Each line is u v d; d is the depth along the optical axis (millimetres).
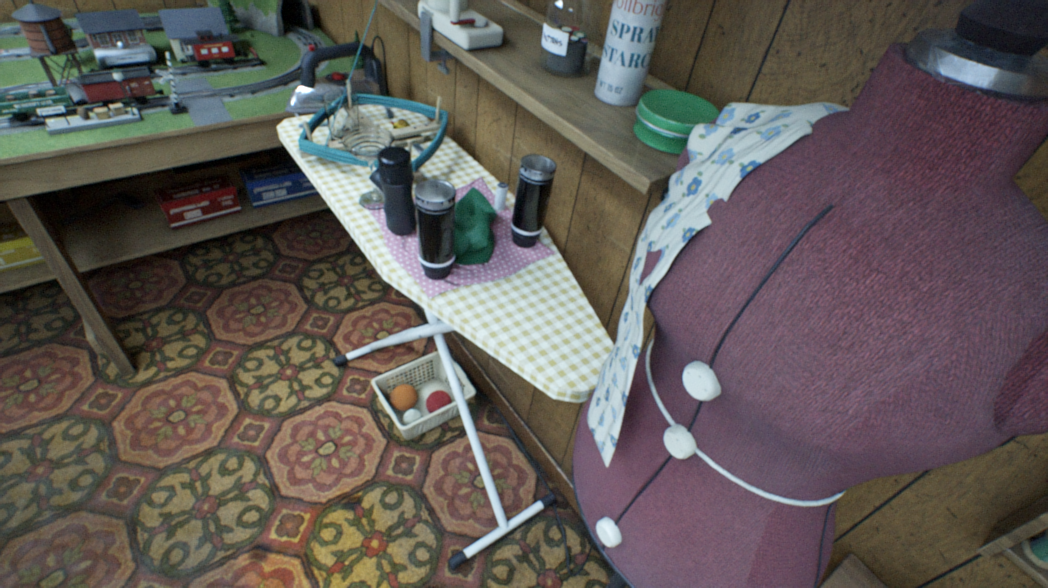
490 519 1546
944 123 326
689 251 421
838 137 379
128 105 1396
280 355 1872
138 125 1345
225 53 1590
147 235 1914
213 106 1451
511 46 865
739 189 398
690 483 557
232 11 1779
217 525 1448
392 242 1038
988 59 307
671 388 542
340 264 2238
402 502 1551
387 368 1885
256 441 1633
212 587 1342
